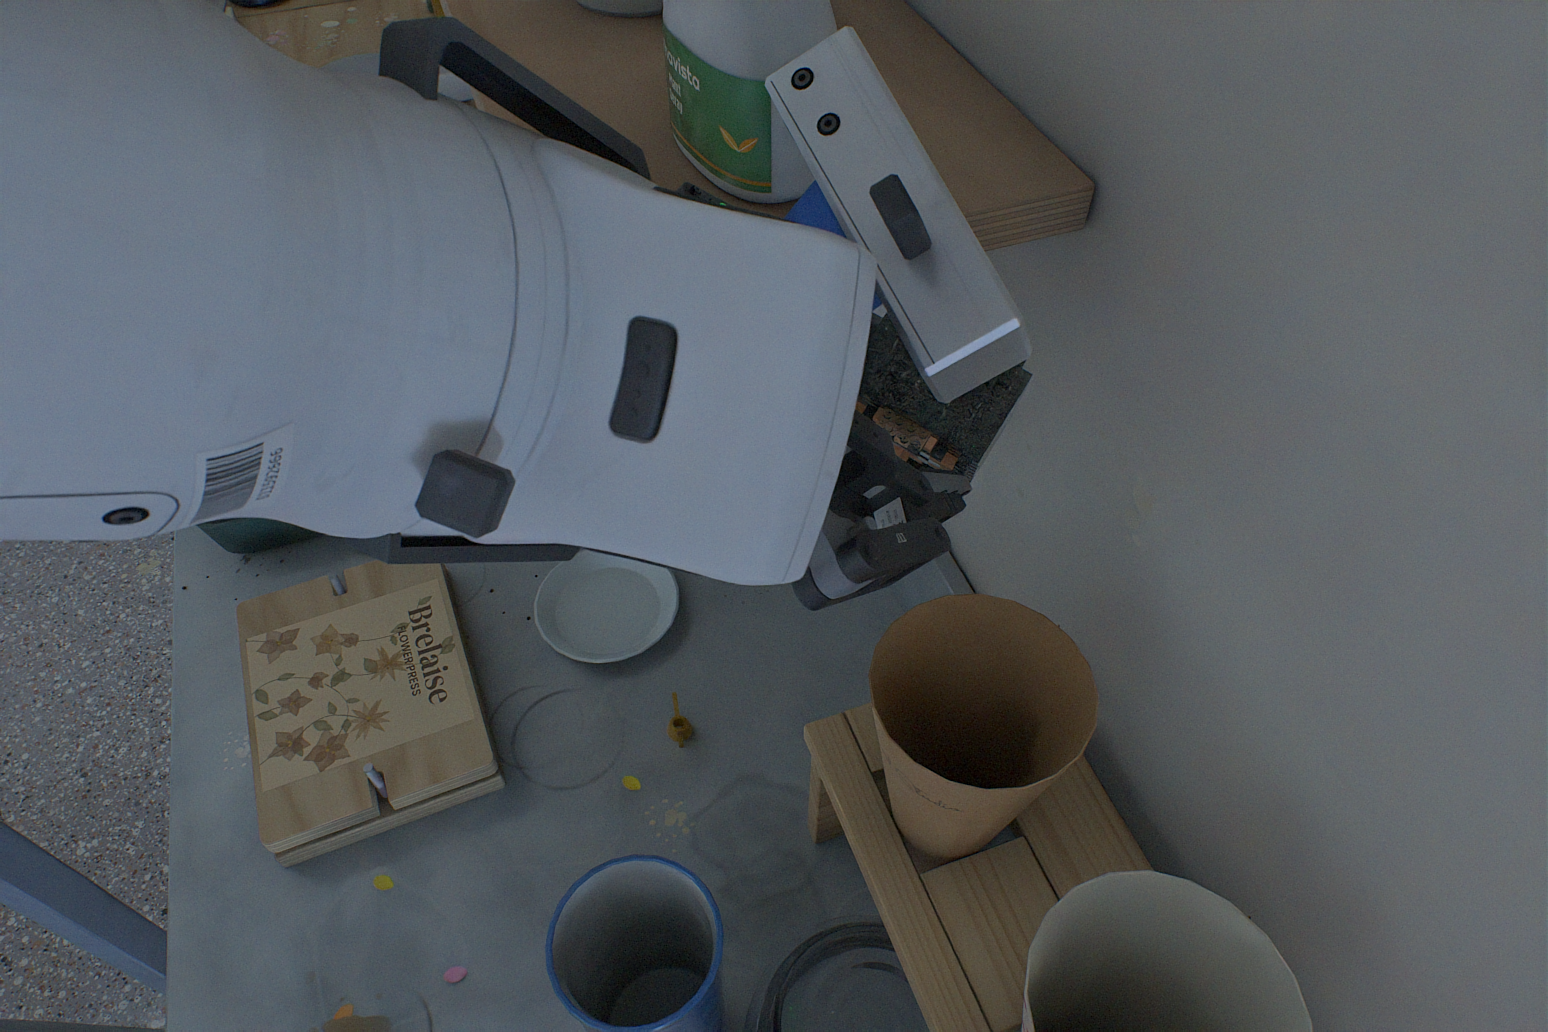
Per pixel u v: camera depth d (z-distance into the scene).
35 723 1.574
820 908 0.593
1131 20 0.355
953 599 0.434
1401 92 0.265
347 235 0.149
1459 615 0.292
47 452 0.127
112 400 0.128
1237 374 0.353
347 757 0.617
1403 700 0.321
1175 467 0.402
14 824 1.468
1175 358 0.383
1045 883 0.465
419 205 0.160
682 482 0.178
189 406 0.135
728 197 0.391
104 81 0.121
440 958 0.576
